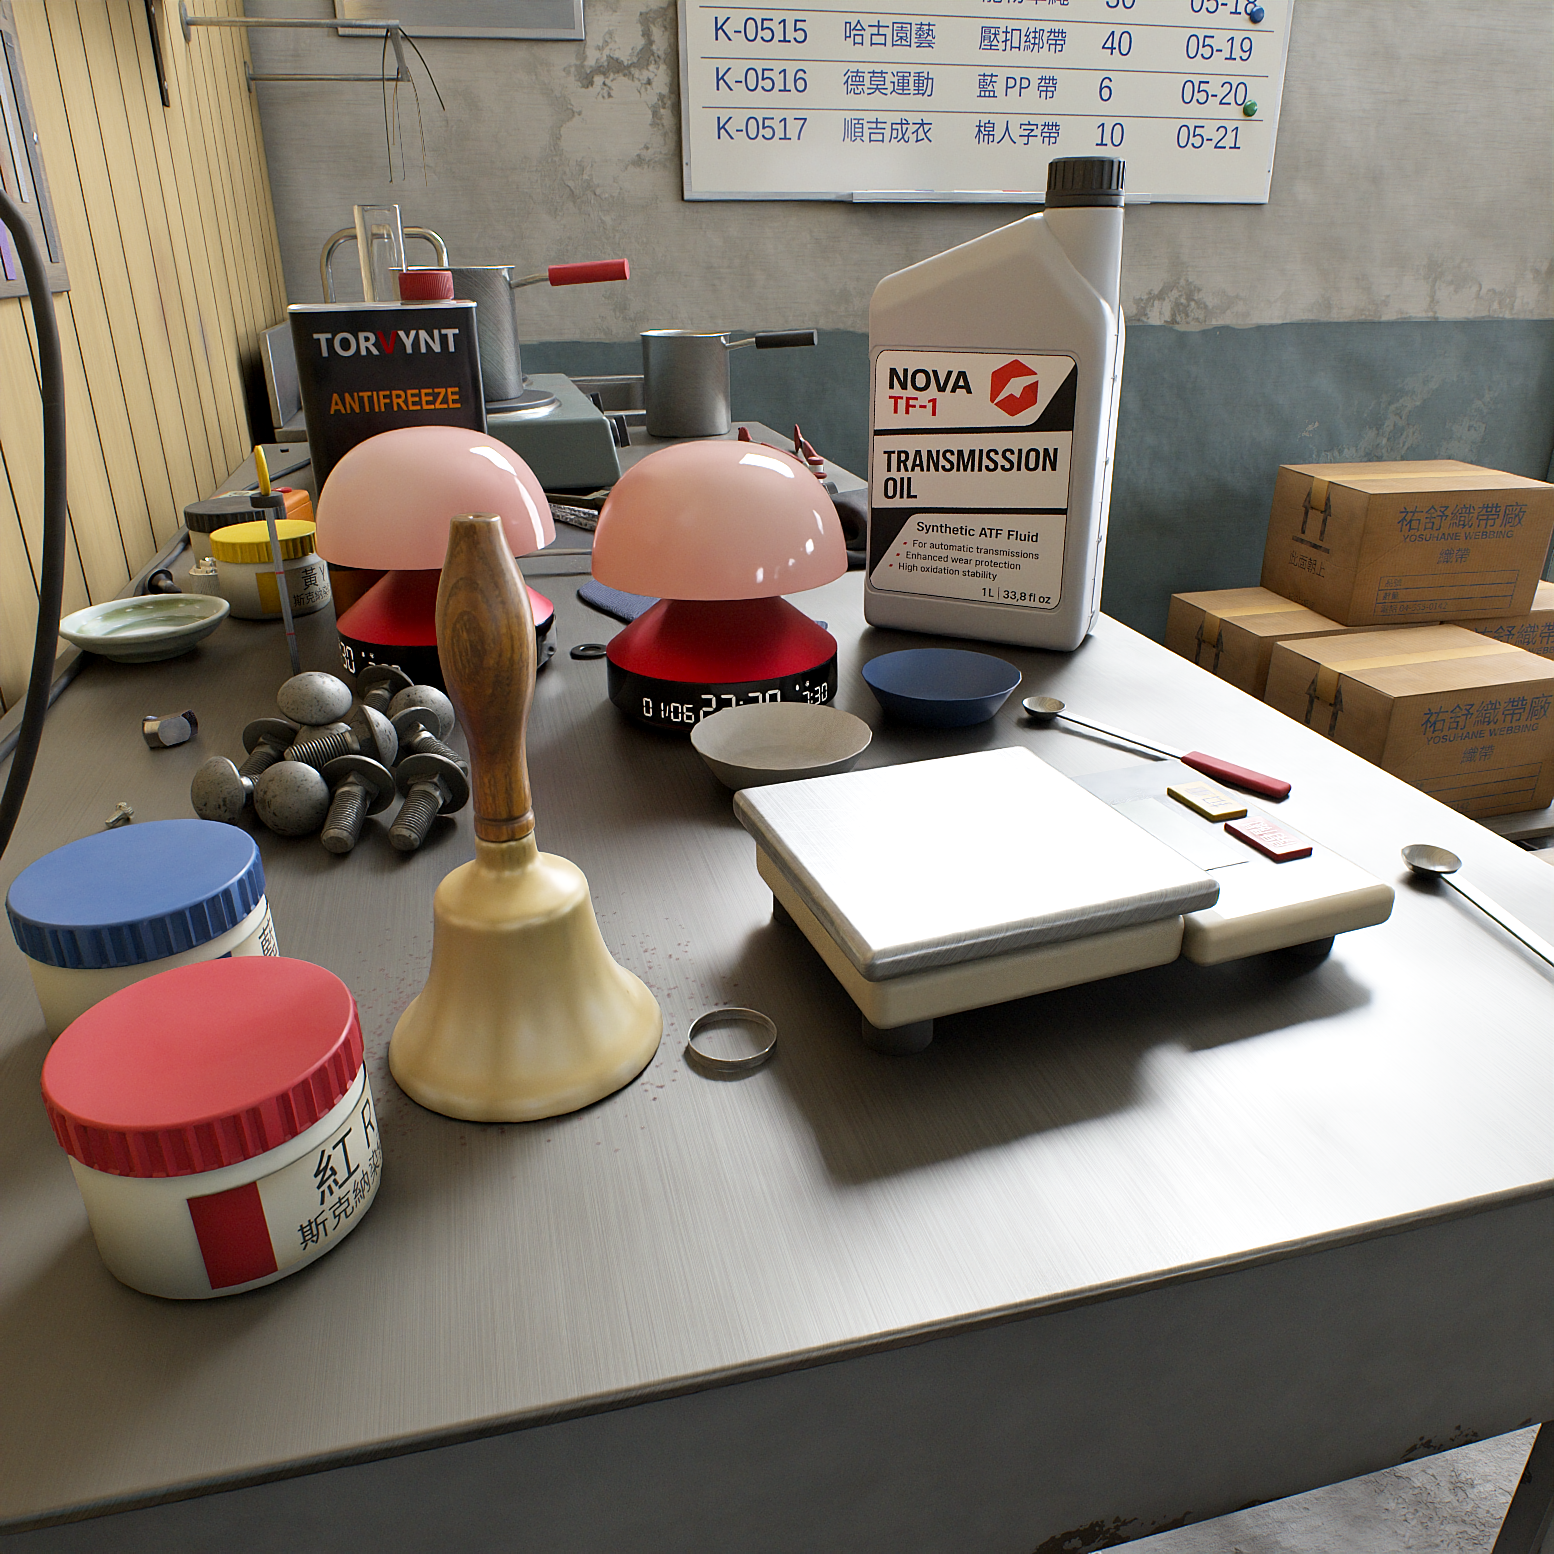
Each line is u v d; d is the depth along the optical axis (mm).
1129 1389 330
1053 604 700
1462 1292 352
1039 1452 332
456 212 2089
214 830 384
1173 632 2580
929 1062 359
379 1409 252
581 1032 345
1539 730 2110
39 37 867
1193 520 2683
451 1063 340
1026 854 383
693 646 589
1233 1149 323
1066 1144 325
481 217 2102
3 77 768
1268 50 2301
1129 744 584
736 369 2312
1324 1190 308
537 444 1140
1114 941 368
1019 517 690
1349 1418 364
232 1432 246
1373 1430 370
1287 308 2539
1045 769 444
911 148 2216
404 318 705
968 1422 319
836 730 571
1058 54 2212
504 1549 295
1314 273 2522
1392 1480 1133
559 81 2049
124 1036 283
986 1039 369
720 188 2164
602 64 2054
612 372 2259
